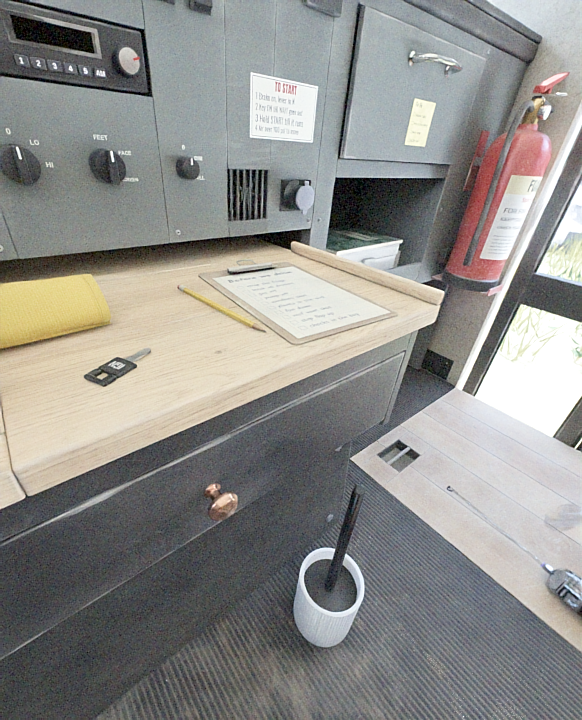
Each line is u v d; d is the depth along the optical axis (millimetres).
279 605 637
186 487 332
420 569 707
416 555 732
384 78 594
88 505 267
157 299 427
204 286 475
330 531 767
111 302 411
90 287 343
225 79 453
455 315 1203
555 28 808
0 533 231
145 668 531
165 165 455
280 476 442
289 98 517
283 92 507
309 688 541
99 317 342
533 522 816
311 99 540
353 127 602
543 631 626
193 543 484
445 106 725
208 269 540
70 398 257
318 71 526
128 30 370
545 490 898
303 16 475
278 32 465
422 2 572
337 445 508
